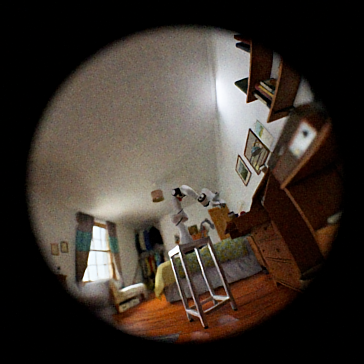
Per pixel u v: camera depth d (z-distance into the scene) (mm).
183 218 1746
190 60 1596
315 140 466
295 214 930
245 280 2125
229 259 2432
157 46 1360
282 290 1159
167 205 5135
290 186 751
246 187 2591
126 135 2228
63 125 1707
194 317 1374
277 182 1059
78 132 1883
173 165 3282
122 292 2789
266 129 1348
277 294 1129
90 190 3041
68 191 2809
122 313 2422
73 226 3107
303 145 518
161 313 1880
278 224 933
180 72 1691
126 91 1678
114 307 2545
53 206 2768
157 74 1629
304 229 873
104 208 3884
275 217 957
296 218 917
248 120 1599
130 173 3030
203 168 3814
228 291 1269
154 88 1766
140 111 1974
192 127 2533
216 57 1570
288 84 742
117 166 2730
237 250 2442
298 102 845
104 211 4025
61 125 1694
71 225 3062
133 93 1730
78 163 2330
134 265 4806
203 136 2812
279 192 1023
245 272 2303
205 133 2760
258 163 1774
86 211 3676
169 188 4131
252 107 1408
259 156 1667
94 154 2306
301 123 481
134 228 5929
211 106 2280
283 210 963
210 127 2669
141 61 1447
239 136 2017
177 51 1467
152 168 3129
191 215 5584
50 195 2694
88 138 2024
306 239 844
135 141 2386
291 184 754
